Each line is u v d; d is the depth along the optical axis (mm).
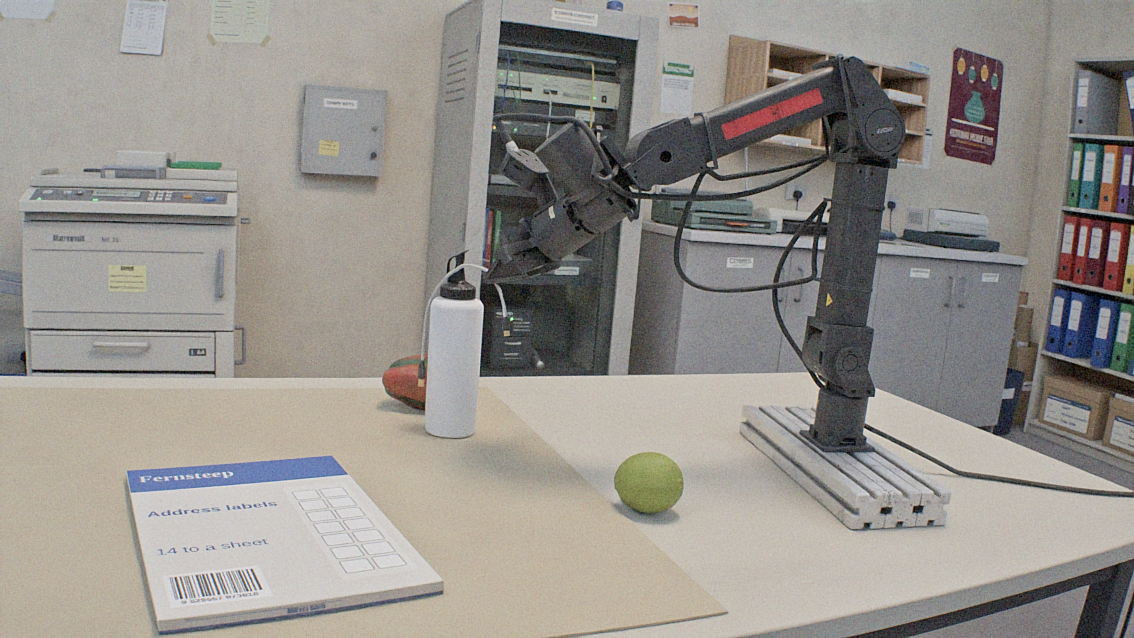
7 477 757
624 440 1107
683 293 3034
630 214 910
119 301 2253
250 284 3049
